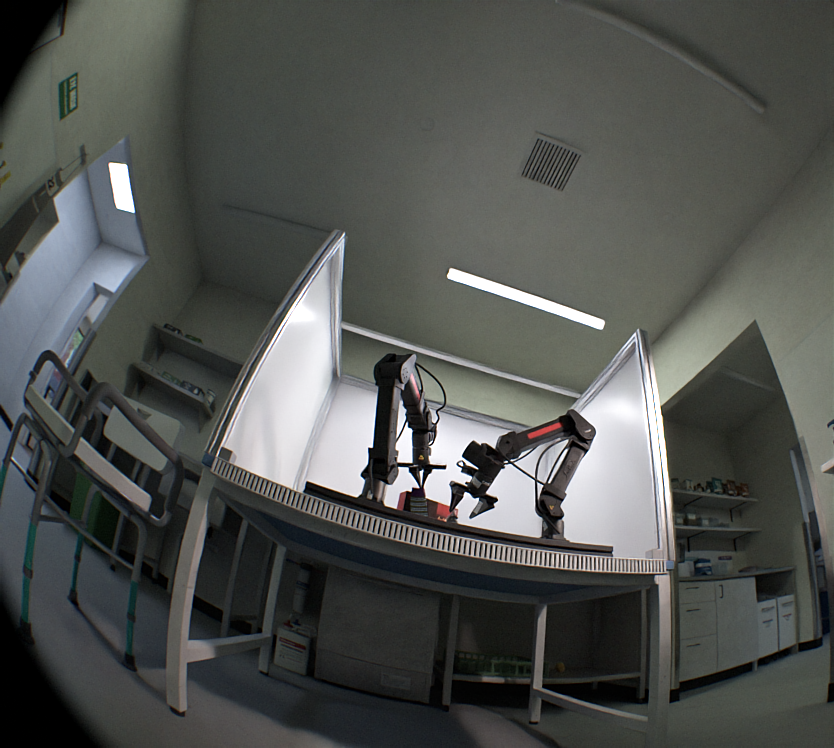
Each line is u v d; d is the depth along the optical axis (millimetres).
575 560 883
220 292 2708
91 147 635
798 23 1109
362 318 3064
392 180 2120
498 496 1965
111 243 2141
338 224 2354
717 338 2341
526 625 2243
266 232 2362
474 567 819
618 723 768
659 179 2054
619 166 2018
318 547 1285
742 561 3214
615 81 1628
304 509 700
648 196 2149
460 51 1518
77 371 1026
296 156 1921
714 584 2283
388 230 2406
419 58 1533
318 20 1235
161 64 864
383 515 812
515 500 1988
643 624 1907
